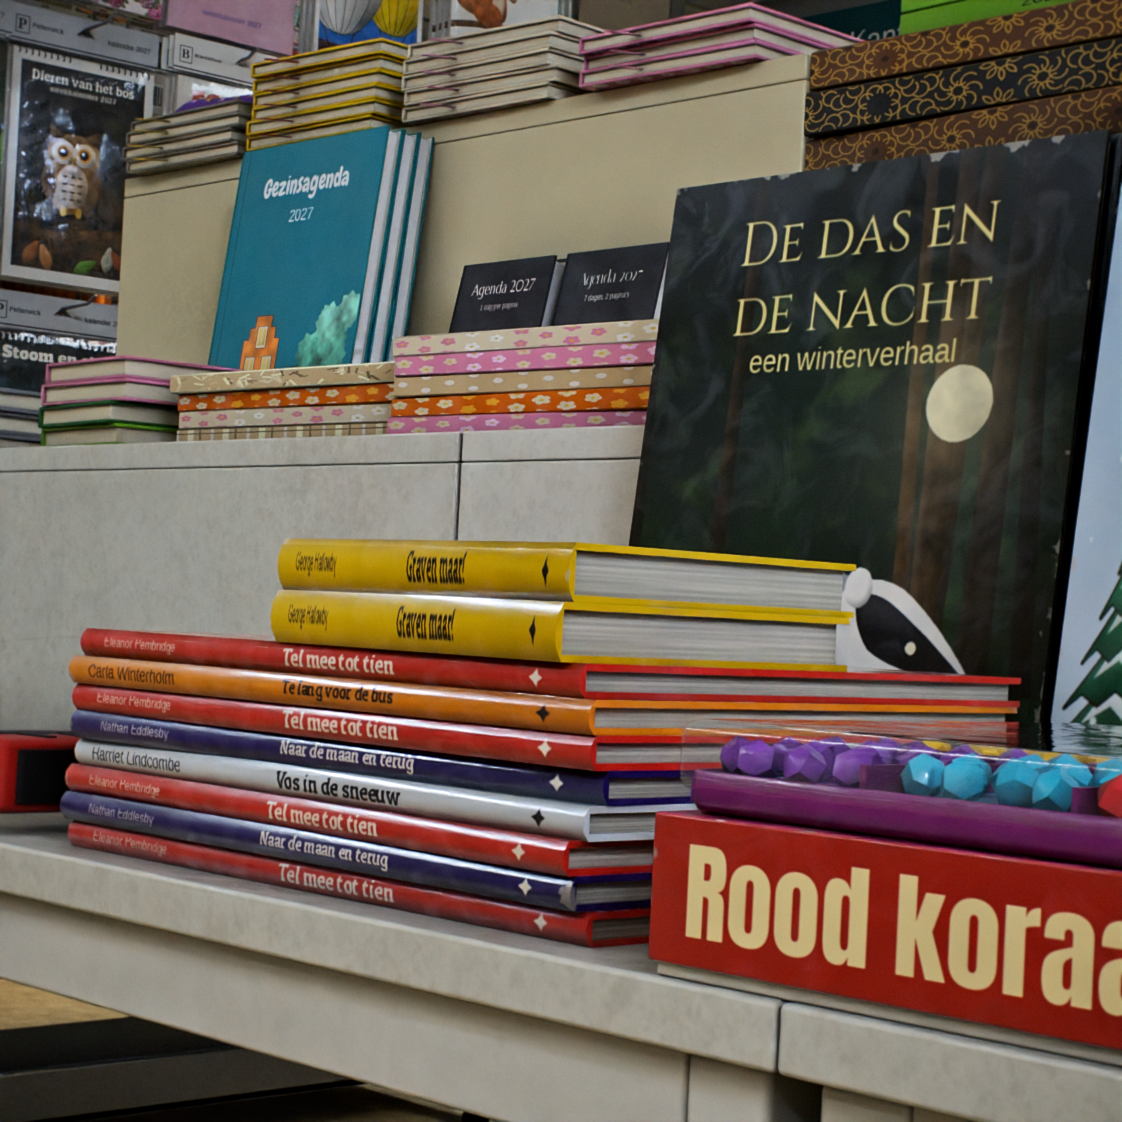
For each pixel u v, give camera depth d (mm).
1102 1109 530
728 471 1021
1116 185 910
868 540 957
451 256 1601
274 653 799
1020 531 904
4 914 897
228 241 1795
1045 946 546
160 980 818
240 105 1789
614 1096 653
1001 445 917
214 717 819
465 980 690
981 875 560
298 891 782
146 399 1442
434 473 1199
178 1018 809
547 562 696
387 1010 727
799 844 601
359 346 1581
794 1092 620
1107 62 950
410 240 1610
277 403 1356
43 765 925
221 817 814
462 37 1594
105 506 1424
